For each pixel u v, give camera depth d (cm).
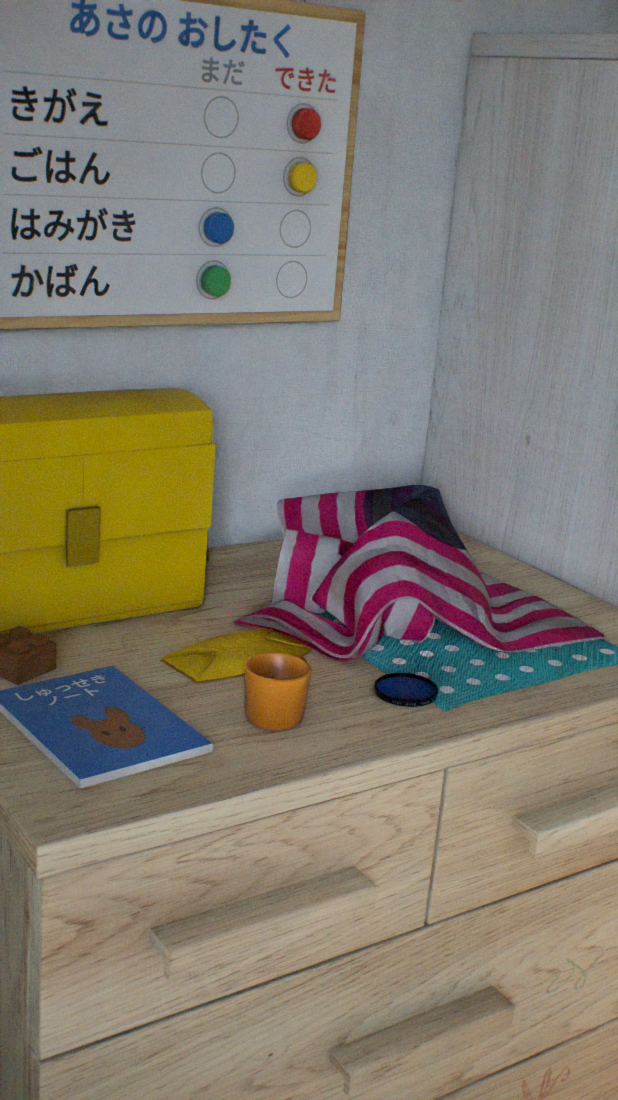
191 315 124.2
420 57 130.9
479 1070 109.9
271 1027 93.6
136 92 113.9
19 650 96.5
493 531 137.8
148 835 80.8
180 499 108.7
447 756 94.0
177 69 115.3
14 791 82.3
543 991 111.4
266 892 88.8
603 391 121.9
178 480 108.0
